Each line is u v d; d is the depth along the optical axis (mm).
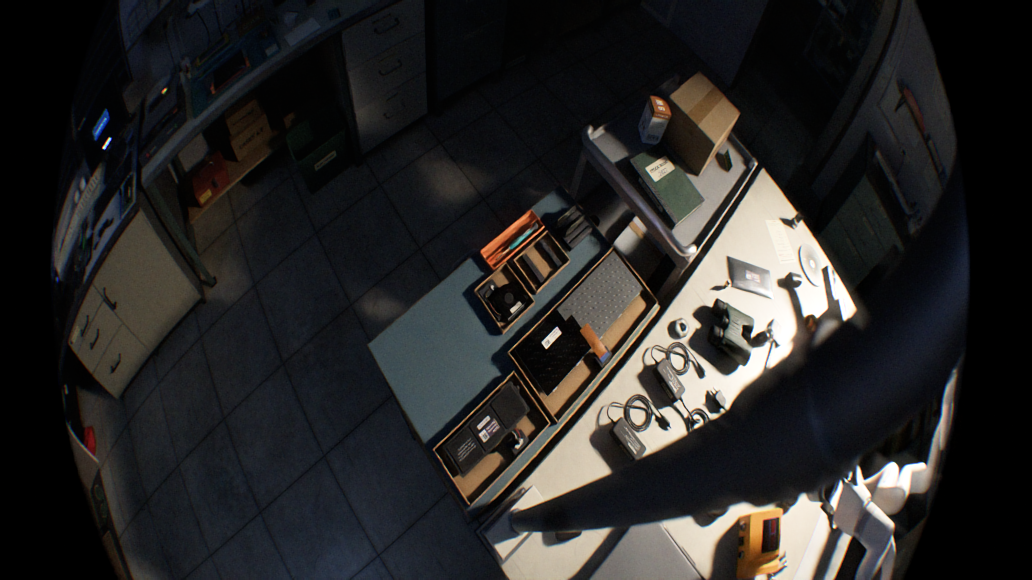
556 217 1045
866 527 443
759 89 2987
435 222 1952
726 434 111
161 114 1021
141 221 1016
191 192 1648
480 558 1373
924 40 762
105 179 935
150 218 1092
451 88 2147
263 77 1258
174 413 1343
